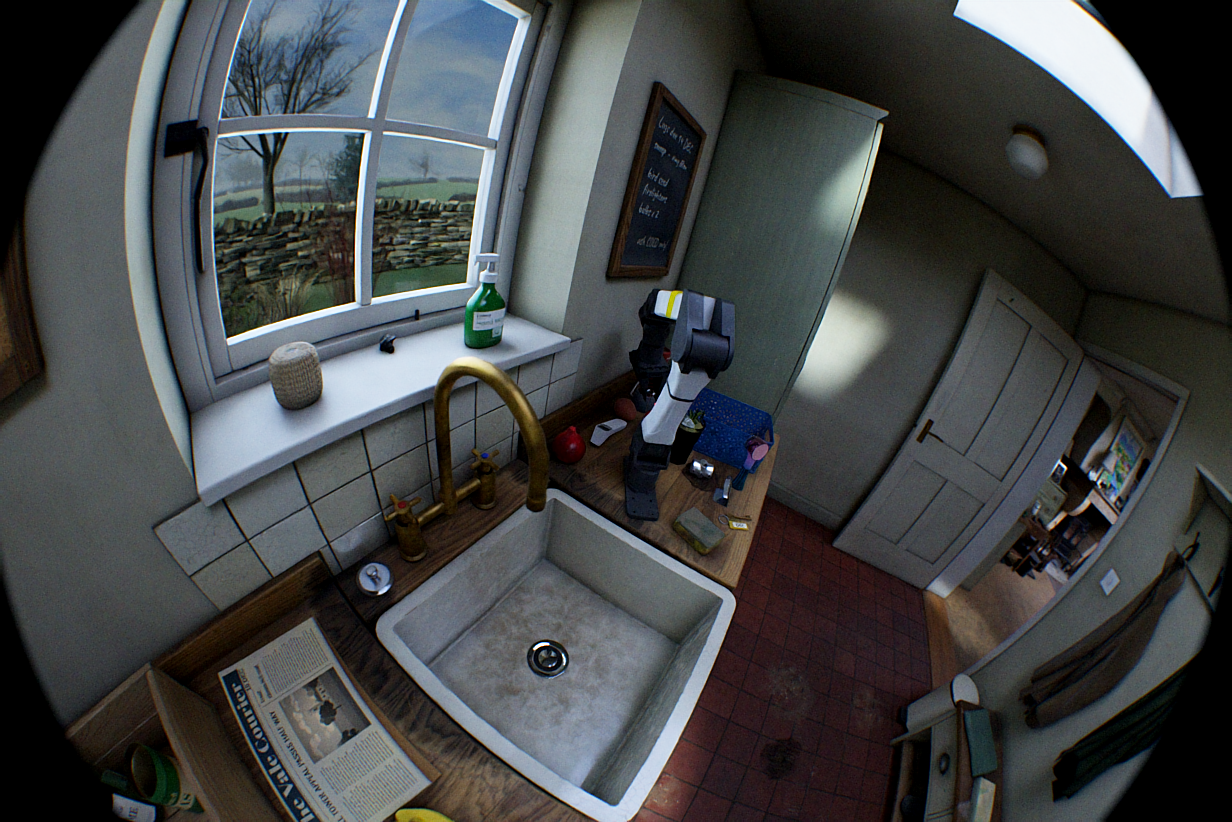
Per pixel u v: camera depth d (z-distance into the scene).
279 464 0.285
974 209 1.042
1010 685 0.592
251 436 0.280
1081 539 1.859
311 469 0.348
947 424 1.432
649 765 0.333
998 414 1.216
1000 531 1.364
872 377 1.761
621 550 0.694
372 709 0.289
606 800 0.322
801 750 0.925
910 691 1.114
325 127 0.275
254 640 0.276
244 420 0.293
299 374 0.322
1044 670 0.415
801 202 0.884
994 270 1.099
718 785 0.814
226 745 0.122
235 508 0.252
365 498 0.450
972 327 1.183
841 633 1.463
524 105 0.514
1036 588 1.802
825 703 1.115
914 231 1.320
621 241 0.738
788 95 0.737
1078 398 0.843
